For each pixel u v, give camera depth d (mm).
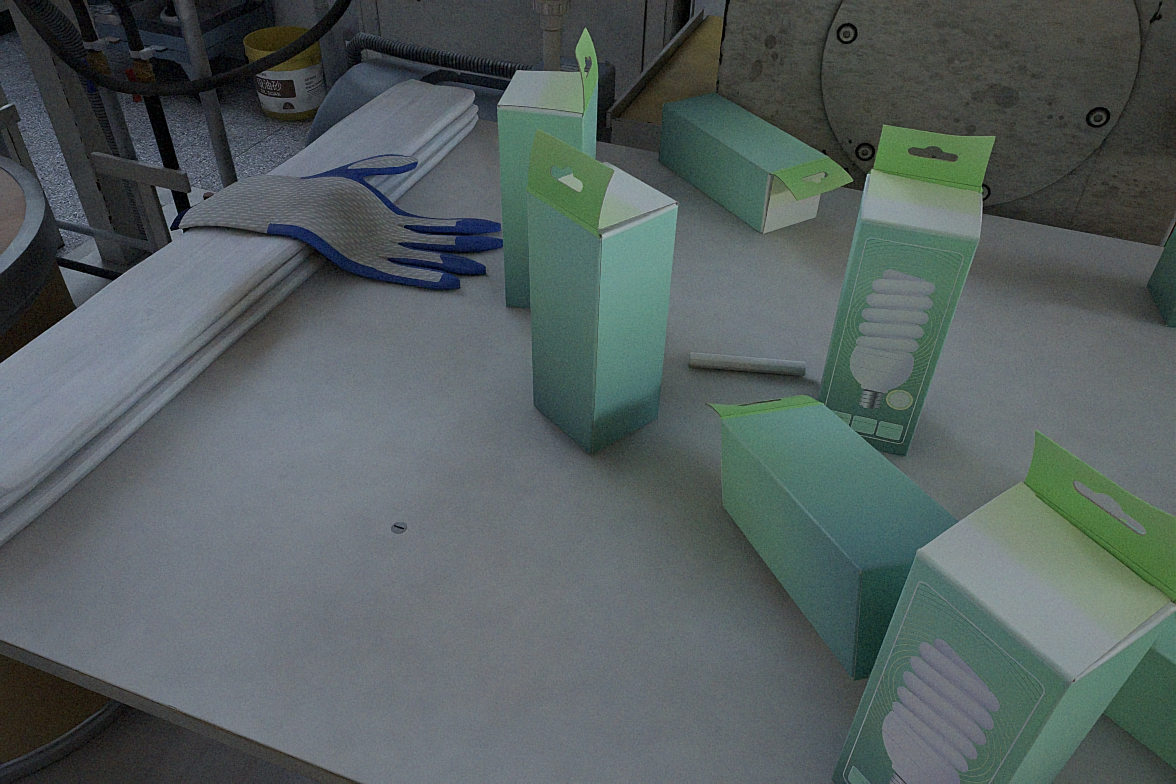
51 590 473
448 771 405
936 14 766
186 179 1290
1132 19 720
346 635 457
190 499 523
